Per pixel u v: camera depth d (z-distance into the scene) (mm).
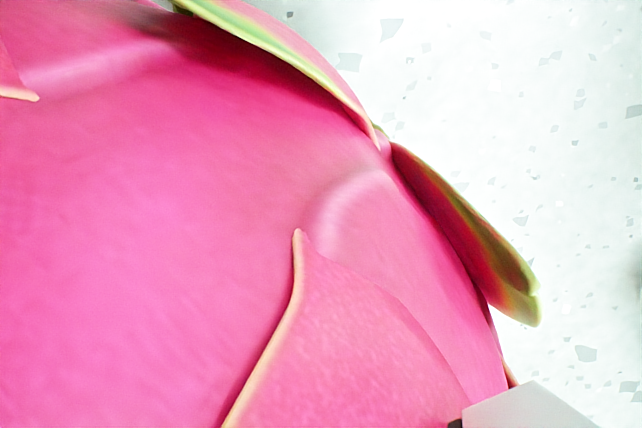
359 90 149
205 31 105
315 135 100
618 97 158
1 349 74
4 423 73
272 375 78
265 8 141
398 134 154
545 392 83
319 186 94
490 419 84
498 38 149
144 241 81
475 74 151
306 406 78
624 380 189
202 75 96
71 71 87
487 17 147
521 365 183
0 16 89
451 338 93
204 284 81
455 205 108
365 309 86
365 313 85
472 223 106
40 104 85
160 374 77
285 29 106
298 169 94
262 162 92
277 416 77
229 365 79
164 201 83
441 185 109
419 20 145
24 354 74
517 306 108
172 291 80
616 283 177
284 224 88
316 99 106
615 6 150
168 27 102
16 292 76
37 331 75
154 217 82
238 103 96
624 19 151
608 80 156
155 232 82
